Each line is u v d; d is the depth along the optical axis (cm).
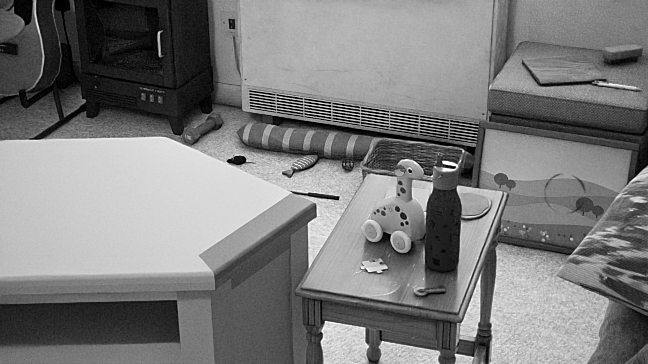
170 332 220.6
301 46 369.4
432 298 211.0
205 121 387.0
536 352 277.2
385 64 361.2
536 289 301.7
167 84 378.4
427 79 358.2
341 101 373.4
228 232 210.2
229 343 211.3
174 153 239.3
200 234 209.7
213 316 204.8
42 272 198.6
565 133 311.3
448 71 354.4
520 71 328.5
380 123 371.5
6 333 220.7
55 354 214.6
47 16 378.1
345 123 376.3
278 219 214.4
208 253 203.8
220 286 204.2
